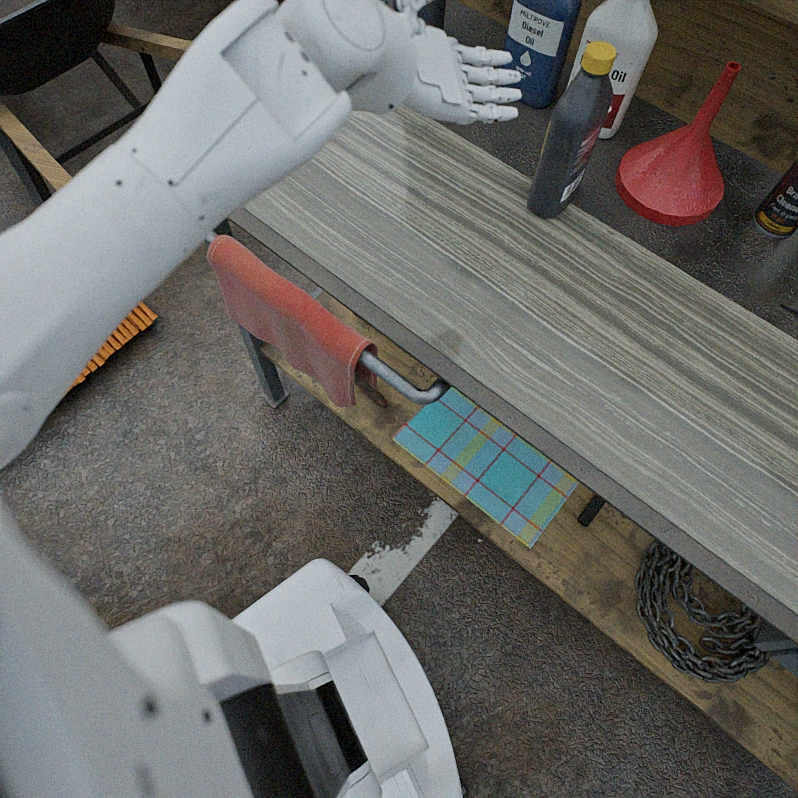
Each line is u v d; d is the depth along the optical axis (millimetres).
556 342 792
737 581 663
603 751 1335
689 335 804
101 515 1529
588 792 1299
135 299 396
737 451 731
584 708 1372
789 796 1310
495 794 1292
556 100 1008
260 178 409
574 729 1352
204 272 1879
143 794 134
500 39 1076
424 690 1086
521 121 982
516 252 857
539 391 758
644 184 878
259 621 1076
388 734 1072
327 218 873
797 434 744
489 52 619
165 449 1614
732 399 763
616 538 1248
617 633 1165
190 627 307
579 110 733
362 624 1128
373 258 843
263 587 1465
